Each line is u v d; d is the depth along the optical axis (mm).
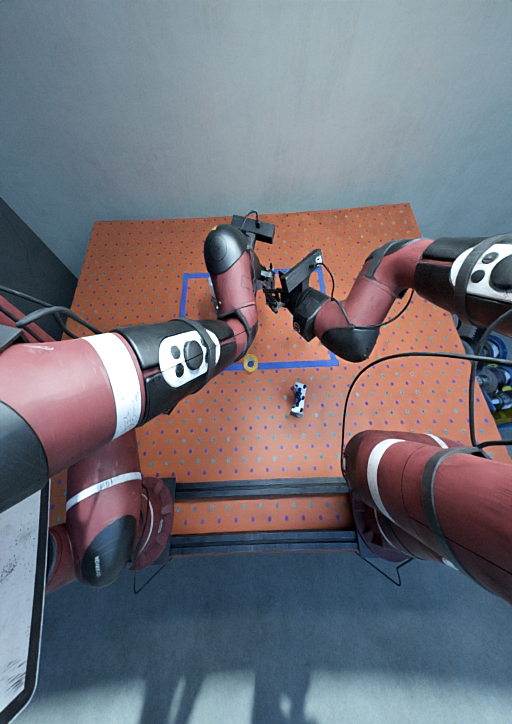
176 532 768
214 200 1271
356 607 1362
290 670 1285
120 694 1285
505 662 1298
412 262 363
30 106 974
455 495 224
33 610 350
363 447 422
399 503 299
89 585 442
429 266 336
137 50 850
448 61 919
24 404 152
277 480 773
